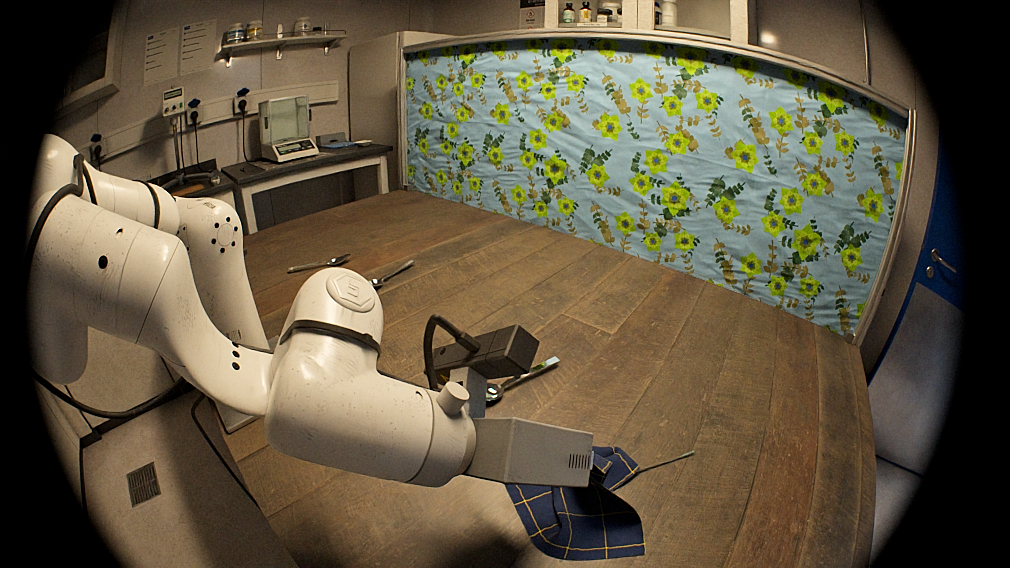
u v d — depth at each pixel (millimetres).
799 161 657
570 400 561
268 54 1532
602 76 925
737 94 705
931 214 594
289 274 898
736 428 481
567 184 1136
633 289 885
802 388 538
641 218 1014
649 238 1019
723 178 815
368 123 1922
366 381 226
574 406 549
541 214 1241
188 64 1192
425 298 821
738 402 532
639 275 955
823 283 698
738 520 335
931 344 653
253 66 1499
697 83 764
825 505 304
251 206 1342
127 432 971
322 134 2009
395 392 235
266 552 775
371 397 218
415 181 1606
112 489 675
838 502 297
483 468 243
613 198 1051
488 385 580
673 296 859
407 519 369
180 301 186
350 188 2303
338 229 1194
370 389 222
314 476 404
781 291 792
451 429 242
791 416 481
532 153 1176
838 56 786
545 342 694
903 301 859
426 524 366
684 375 605
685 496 387
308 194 2087
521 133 1174
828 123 564
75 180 161
